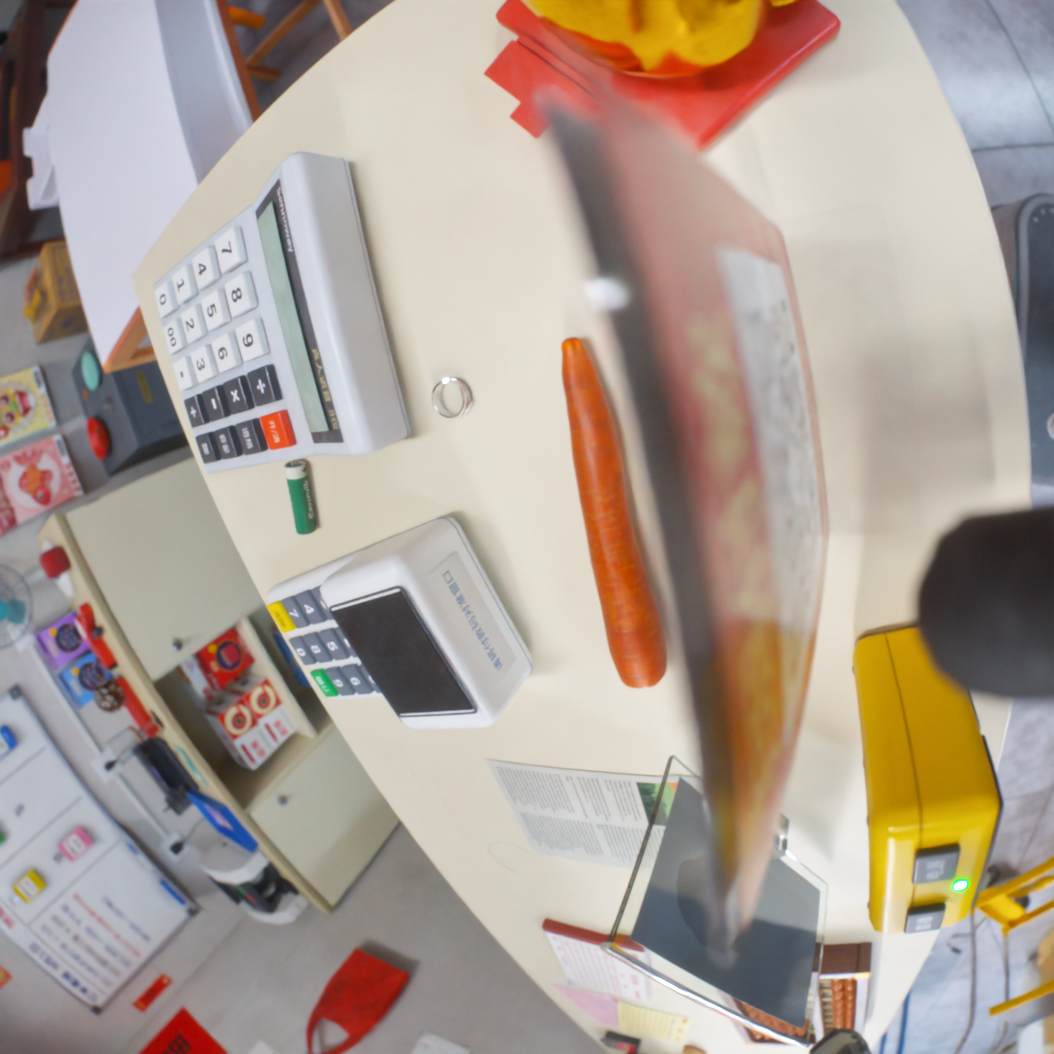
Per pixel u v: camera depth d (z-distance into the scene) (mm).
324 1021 995
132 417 1207
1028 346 551
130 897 1107
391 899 1428
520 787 366
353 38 185
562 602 276
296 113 215
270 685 1524
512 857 427
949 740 134
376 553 260
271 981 1145
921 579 51
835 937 311
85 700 1150
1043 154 524
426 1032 939
